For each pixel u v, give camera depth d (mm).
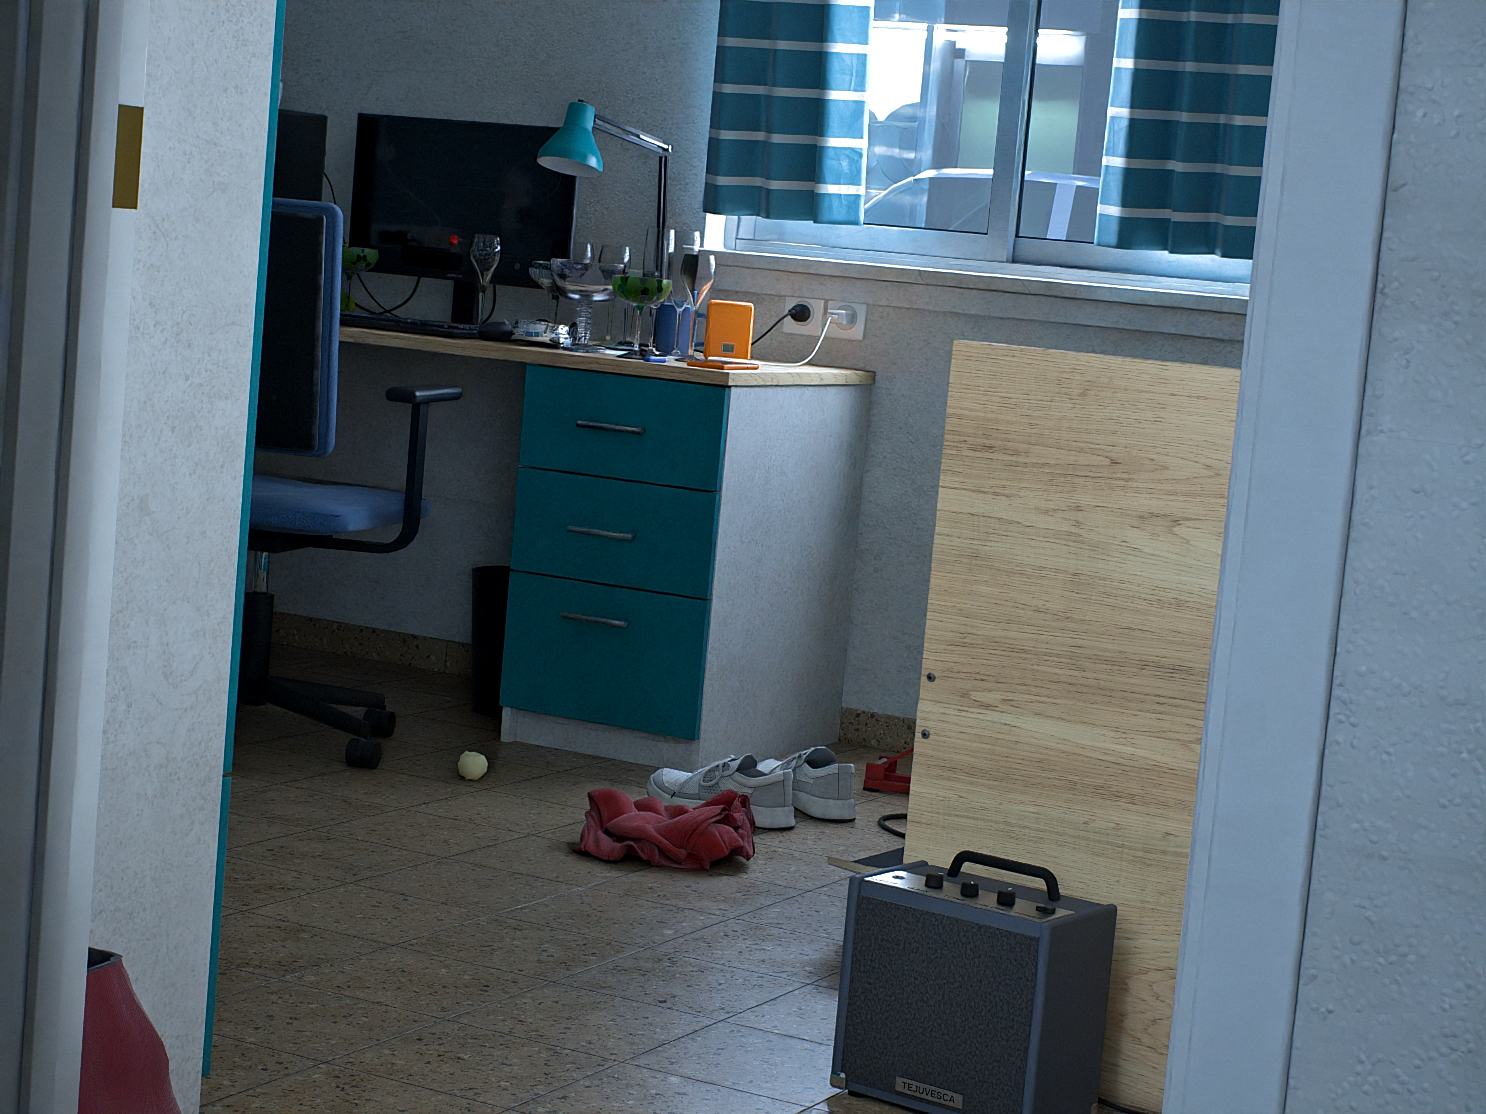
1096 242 5449
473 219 5915
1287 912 1746
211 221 2866
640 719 5322
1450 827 1708
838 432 5631
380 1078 3303
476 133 5900
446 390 5155
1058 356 3444
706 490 5760
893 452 5731
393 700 5834
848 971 3377
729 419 5226
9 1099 2292
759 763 5215
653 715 5309
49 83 2184
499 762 5273
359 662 6278
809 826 4943
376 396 6227
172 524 2873
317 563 6395
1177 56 5356
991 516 3495
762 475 5369
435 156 5950
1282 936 1748
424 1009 3604
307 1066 3324
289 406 4900
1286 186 1722
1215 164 5348
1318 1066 1753
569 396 5355
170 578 2881
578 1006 3680
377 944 3900
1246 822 1755
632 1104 3289
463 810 4823
